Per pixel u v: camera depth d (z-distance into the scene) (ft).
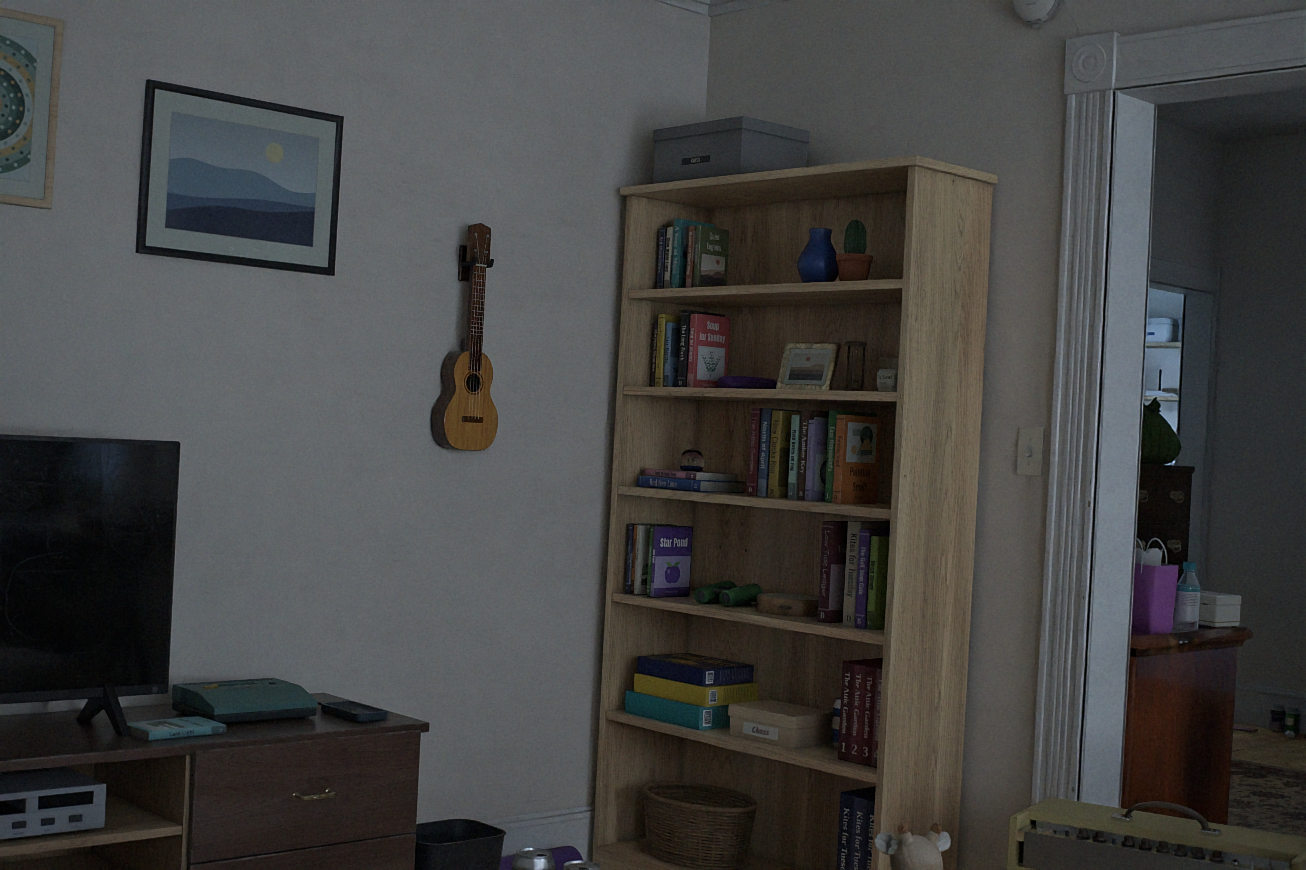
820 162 14.568
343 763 11.393
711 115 15.594
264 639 12.661
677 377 14.808
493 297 14.037
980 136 13.316
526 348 14.295
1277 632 25.182
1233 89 12.057
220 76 12.249
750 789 14.740
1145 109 12.662
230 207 12.308
